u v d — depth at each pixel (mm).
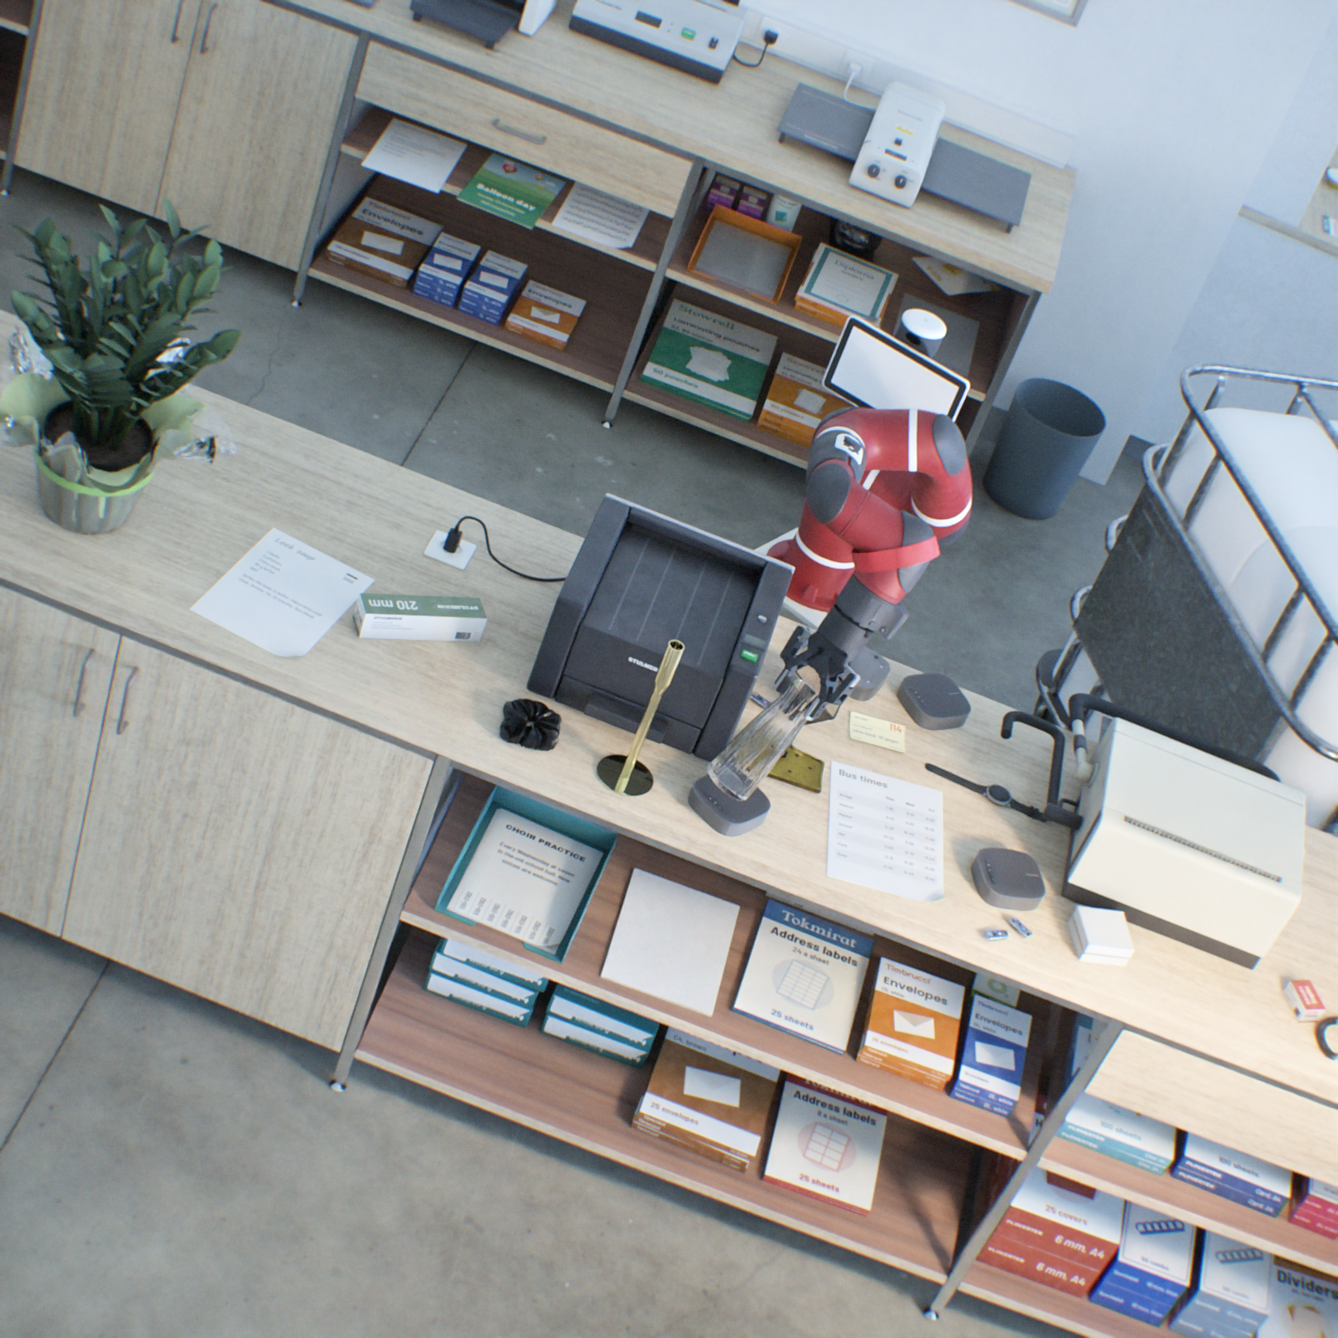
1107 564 5671
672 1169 4747
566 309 6863
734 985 4609
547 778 4229
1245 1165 4549
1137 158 6731
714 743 4333
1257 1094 4304
